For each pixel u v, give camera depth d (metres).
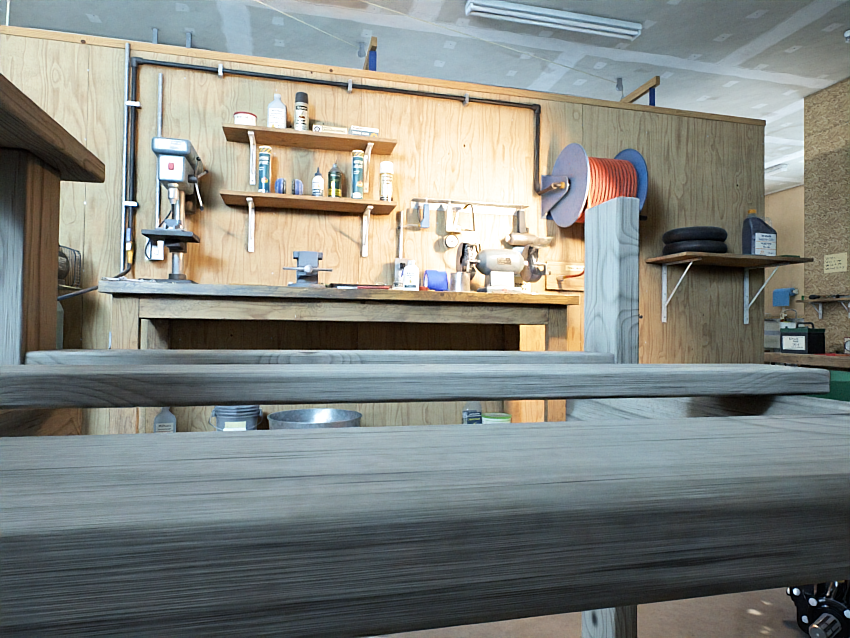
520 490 0.074
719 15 3.681
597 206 0.579
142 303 2.016
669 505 0.075
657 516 0.074
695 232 2.892
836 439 0.113
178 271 2.397
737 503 0.078
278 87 2.697
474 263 2.632
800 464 0.091
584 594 0.072
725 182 3.302
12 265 0.420
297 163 2.712
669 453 0.098
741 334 3.311
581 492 0.075
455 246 2.826
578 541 0.072
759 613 1.413
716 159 3.290
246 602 0.062
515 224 2.979
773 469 0.088
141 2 3.623
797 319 7.832
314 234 2.726
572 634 1.303
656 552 0.074
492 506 0.070
